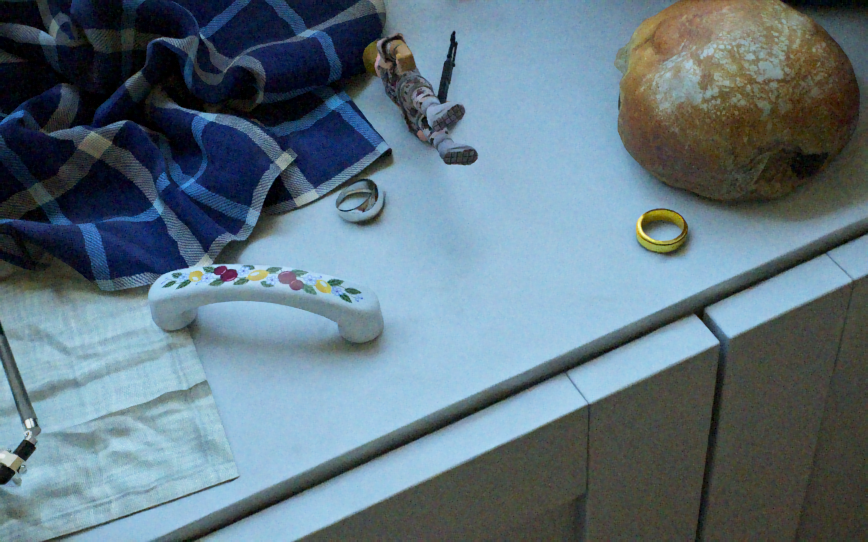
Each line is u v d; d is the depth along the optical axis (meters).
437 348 0.536
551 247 0.569
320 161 0.610
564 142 0.612
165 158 0.593
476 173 0.603
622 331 0.538
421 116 0.587
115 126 0.597
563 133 0.617
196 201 0.590
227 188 0.584
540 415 0.519
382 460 0.510
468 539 0.544
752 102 0.549
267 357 0.539
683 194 0.585
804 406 0.604
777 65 0.552
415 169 0.607
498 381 0.523
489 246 0.572
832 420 0.647
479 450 0.510
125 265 0.563
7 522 0.493
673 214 0.570
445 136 0.574
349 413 0.518
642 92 0.571
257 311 0.556
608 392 0.524
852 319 0.574
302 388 0.527
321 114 0.629
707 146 0.556
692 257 0.559
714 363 0.544
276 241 0.583
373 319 0.534
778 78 0.551
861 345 0.593
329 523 0.493
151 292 0.545
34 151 0.586
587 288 0.552
